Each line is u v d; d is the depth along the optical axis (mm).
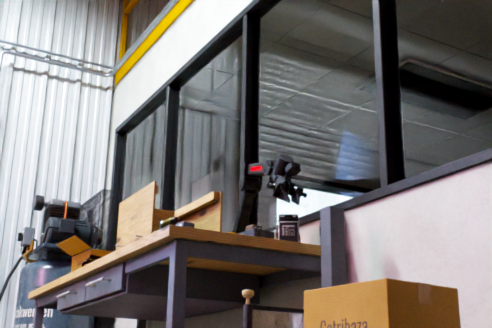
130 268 2529
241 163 3378
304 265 2413
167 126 4398
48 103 5283
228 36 3854
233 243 2256
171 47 4544
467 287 1977
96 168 5344
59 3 5552
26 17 5375
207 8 4097
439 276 2081
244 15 3634
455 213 2066
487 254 1933
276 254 2366
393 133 2453
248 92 3485
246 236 2287
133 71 5207
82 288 3018
